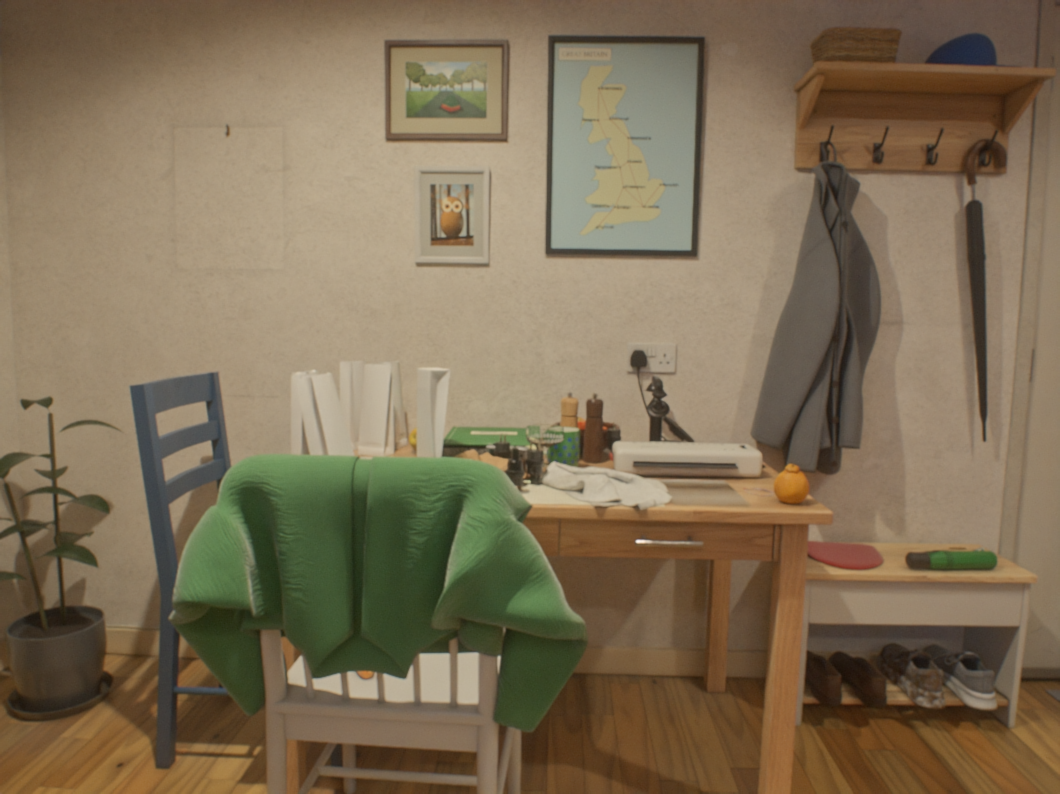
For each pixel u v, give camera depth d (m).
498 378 2.211
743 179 2.123
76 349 2.249
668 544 1.463
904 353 2.159
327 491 1.104
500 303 2.187
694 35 2.084
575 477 1.587
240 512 1.126
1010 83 1.945
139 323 2.233
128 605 2.334
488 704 1.203
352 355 2.220
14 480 2.268
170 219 2.195
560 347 2.194
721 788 1.724
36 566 2.332
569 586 2.273
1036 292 2.126
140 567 2.318
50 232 2.212
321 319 2.211
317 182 2.168
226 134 2.155
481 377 2.213
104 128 2.173
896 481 2.201
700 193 2.131
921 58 2.067
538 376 2.206
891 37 1.901
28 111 2.175
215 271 2.207
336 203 2.172
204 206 2.187
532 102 2.121
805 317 2.009
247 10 2.121
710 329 2.173
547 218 2.139
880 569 1.962
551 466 1.662
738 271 2.151
